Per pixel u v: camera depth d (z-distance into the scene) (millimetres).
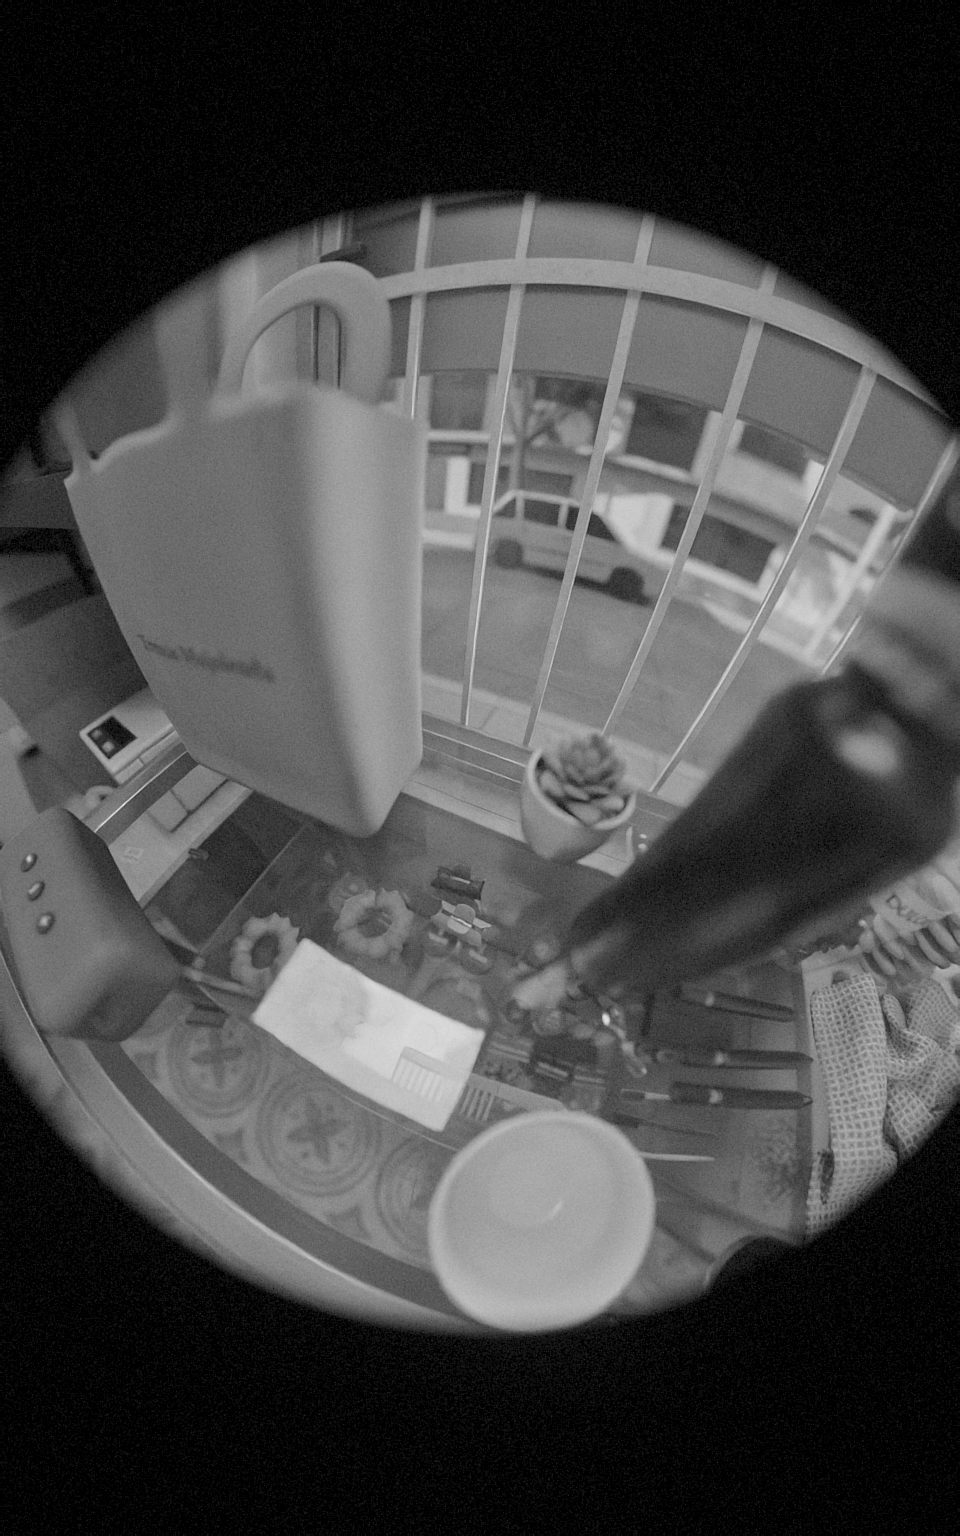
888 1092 97
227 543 96
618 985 153
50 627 217
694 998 169
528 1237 76
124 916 117
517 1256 67
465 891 478
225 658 141
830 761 55
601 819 221
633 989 148
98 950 89
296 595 106
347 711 158
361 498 111
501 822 483
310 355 188
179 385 50
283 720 163
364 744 185
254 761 208
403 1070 306
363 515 117
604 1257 60
